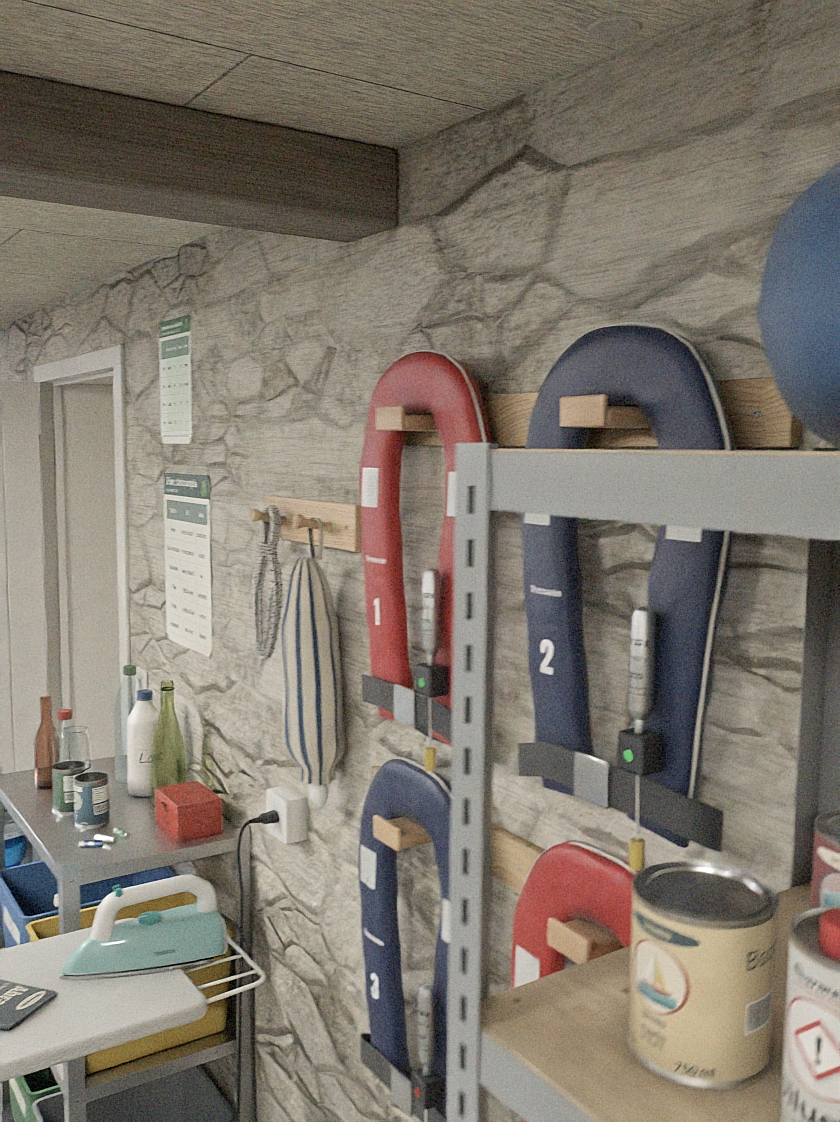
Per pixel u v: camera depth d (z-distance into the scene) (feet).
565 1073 2.282
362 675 5.349
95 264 8.623
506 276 4.544
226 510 7.325
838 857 2.651
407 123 4.802
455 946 2.510
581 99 4.091
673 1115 2.142
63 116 4.297
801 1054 1.988
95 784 7.297
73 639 12.026
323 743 5.802
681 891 2.354
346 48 3.907
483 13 3.582
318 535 6.011
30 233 7.383
